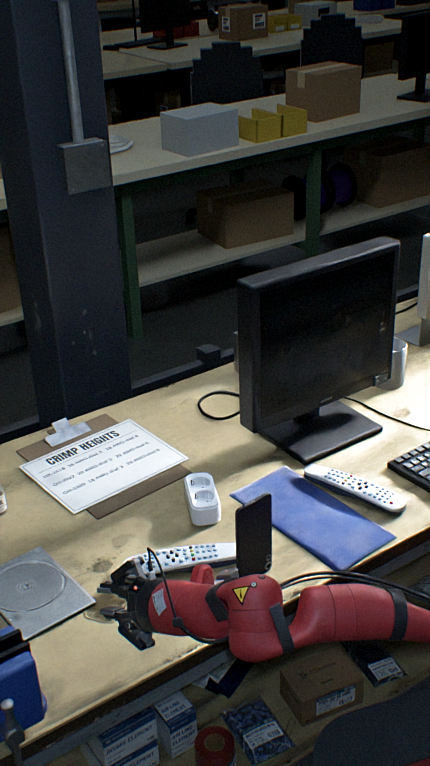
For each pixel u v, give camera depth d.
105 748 1.737
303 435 1.895
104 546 1.621
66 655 1.393
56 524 1.682
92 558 1.593
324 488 1.753
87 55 1.976
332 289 1.754
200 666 1.469
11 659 1.196
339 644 2.122
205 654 1.408
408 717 1.835
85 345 2.265
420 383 2.106
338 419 1.946
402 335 2.323
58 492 1.765
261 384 1.746
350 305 1.804
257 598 1.099
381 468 1.806
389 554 1.598
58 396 2.317
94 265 2.190
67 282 2.165
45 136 1.992
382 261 1.808
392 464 1.790
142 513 1.703
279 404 1.797
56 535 1.654
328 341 1.805
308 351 1.786
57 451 1.895
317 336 1.781
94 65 1.994
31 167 2.008
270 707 1.967
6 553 1.614
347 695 1.935
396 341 2.097
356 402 2.039
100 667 1.369
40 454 1.889
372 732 1.805
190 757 1.863
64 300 2.179
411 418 1.970
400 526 1.642
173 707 1.851
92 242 2.162
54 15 1.902
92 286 2.210
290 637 1.100
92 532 1.658
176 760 1.858
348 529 1.635
